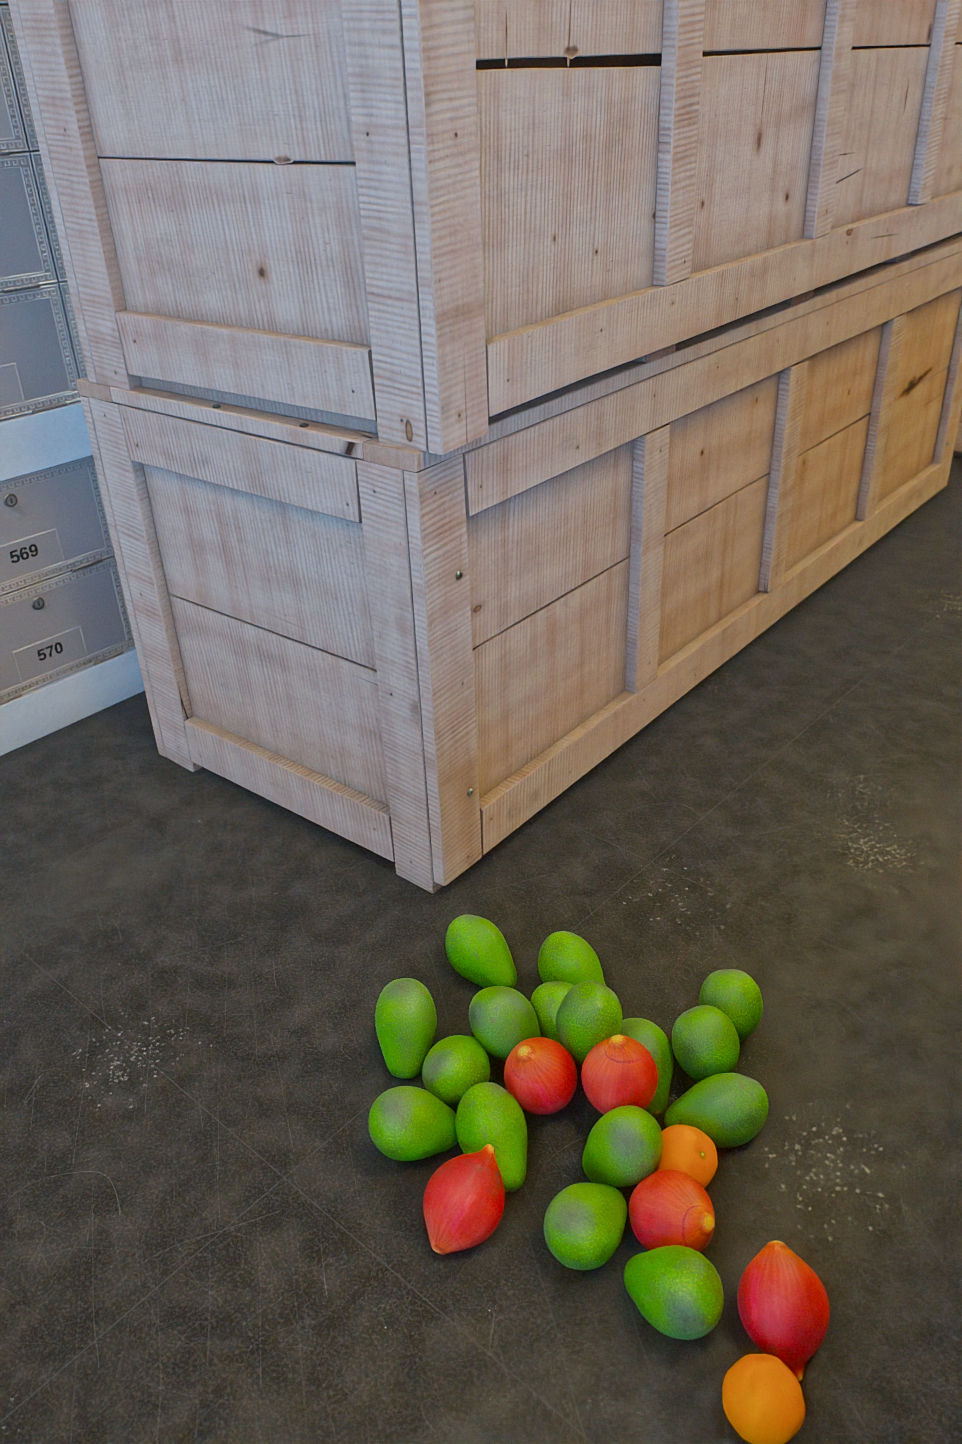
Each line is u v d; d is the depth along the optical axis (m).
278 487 1.234
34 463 1.592
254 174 1.093
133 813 1.554
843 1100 1.089
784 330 1.640
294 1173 1.038
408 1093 1.018
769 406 1.722
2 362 1.520
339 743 1.405
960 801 1.512
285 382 1.165
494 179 1.046
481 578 1.262
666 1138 0.997
